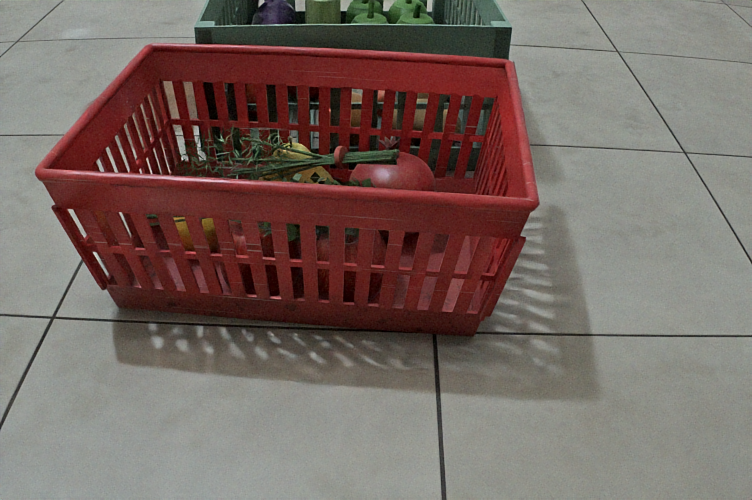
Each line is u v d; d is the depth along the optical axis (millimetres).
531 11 1281
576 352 597
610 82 1039
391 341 605
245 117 740
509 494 486
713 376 574
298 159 680
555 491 488
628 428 532
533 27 1212
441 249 699
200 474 494
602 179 818
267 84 722
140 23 1199
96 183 513
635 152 872
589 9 1309
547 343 605
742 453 511
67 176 512
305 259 558
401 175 665
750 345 603
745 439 521
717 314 637
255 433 525
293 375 572
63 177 512
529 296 653
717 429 530
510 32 725
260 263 566
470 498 484
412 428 532
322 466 503
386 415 541
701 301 651
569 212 763
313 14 1030
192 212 532
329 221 526
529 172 523
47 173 513
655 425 534
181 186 507
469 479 496
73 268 671
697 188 810
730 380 571
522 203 492
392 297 581
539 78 1039
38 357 577
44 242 702
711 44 1199
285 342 601
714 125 943
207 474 494
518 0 1330
